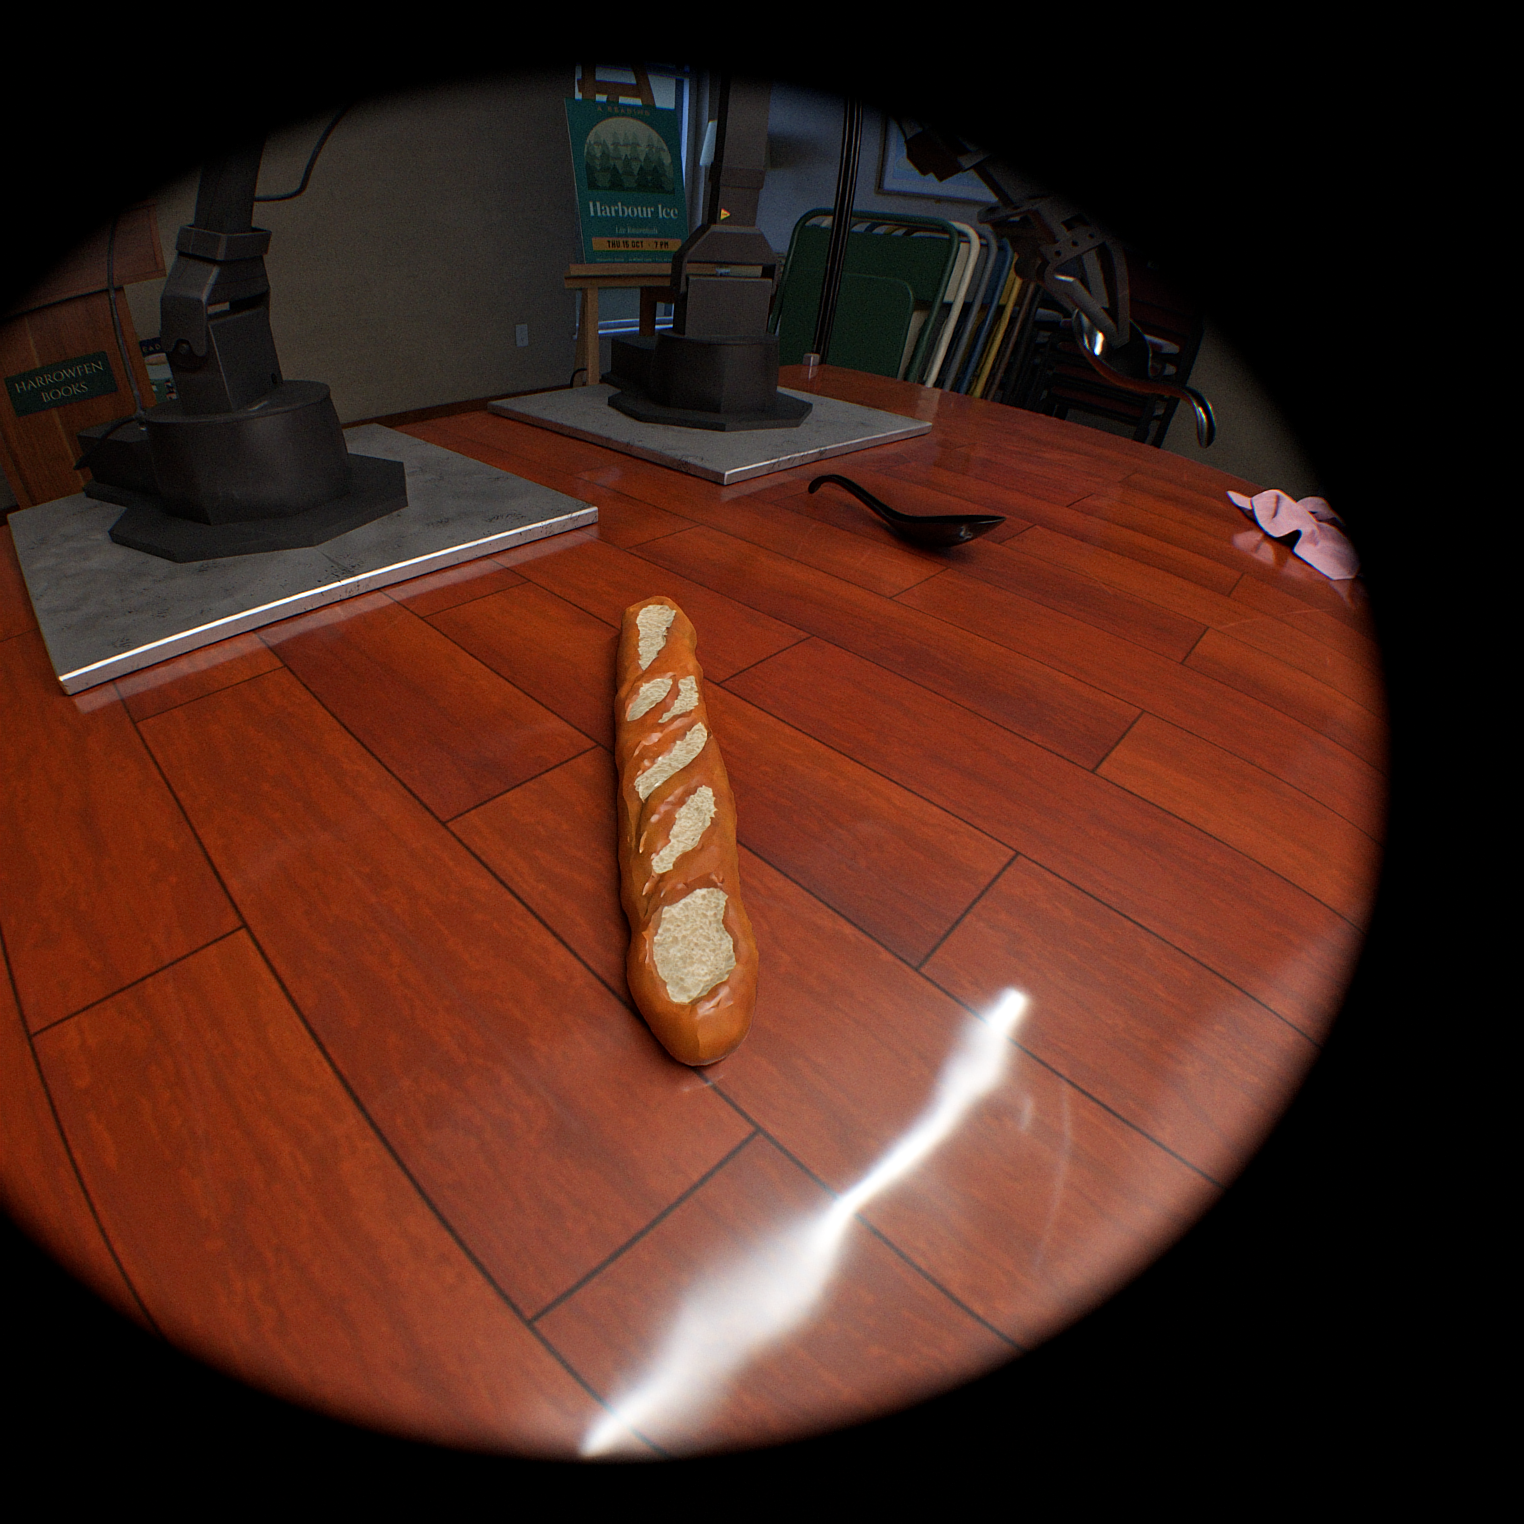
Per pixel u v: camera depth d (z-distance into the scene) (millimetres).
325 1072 178
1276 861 237
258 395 416
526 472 561
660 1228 150
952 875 234
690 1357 128
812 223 2246
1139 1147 159
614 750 285
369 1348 127
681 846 214
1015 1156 161
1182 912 220
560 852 241
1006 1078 177
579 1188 157
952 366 1560
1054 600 401
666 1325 134
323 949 209
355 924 216
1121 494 581
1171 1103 168
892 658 343
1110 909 222
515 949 210
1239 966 201
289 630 358
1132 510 548
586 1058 184
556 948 211
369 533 429
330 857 238
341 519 426
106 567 398
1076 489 581
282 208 2210
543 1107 173
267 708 305
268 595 364
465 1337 131
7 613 380
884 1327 131
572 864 237
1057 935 214
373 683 320
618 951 210
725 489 534
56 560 410
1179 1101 168
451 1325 133
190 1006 192
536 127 2548
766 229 3343
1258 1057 175
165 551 397
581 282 1995
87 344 1353
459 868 235
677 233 2057
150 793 261
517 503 470
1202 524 537
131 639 329
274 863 235
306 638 352
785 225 3255
